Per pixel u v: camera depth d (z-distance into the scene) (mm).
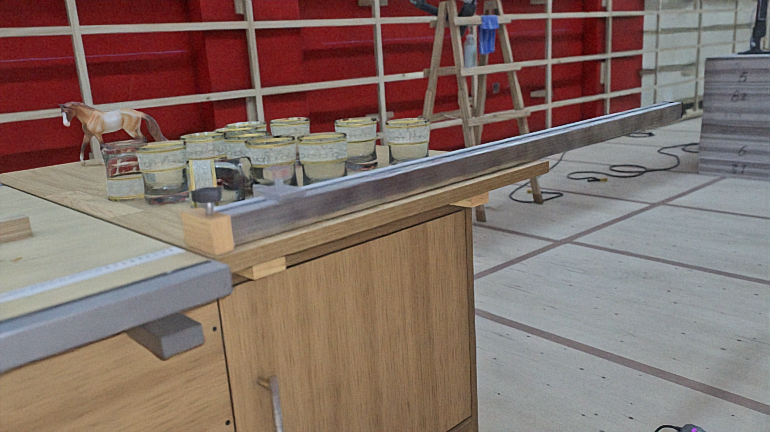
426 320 1177
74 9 2992
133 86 3416
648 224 3307
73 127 3255
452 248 1200
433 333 1196
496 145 1197
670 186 4077
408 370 1161
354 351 1060
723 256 2778
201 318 855
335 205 922
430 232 1151
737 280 2507
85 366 757
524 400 1771
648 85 6890
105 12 3272
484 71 3567
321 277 989
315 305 988
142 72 3436
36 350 598
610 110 6199
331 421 1045
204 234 784
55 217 1039
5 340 579
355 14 4278
